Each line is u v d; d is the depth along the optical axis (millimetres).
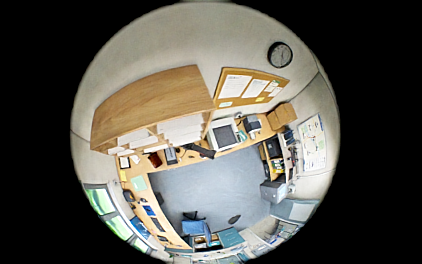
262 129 1491
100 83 172
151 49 226
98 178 455
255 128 1264
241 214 1686
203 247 839
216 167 2017
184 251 512
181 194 1764
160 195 1659
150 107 317
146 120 301
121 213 533
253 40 250
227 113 1210
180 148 1274
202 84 368
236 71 505
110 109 295
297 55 196
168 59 327
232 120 1205
